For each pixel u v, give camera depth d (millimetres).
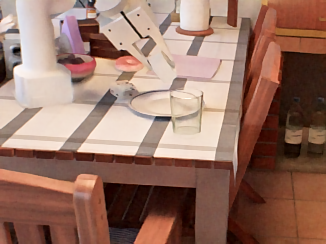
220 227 1280
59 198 849
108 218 1596
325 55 3233
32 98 1392
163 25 2346
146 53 1932
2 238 916
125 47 1423
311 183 2816
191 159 1191
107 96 1515
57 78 1413
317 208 2591
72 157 1195
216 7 3148
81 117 1367
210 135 1308
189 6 2177
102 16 1379
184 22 2210
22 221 882
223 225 1278
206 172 1231
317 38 2650
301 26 2634
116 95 1508
